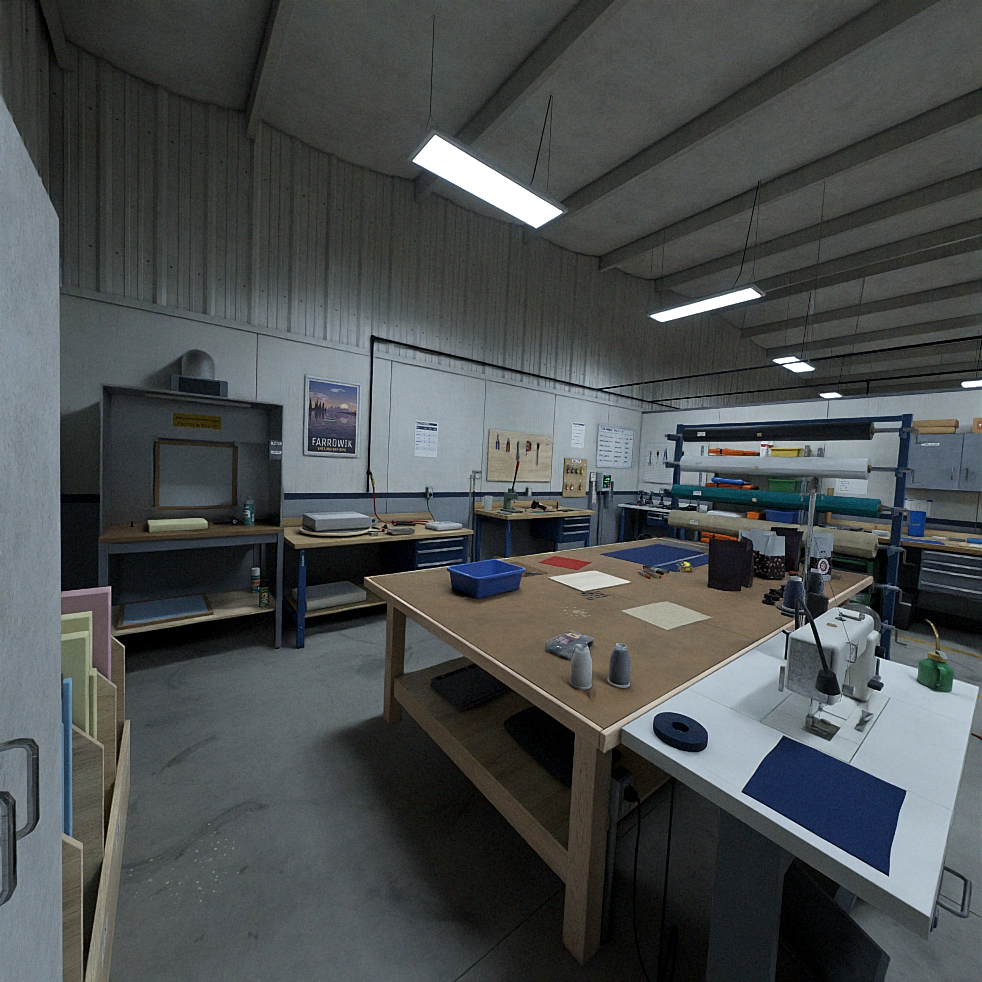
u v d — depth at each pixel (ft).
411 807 5.656
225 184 10.681
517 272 16.760
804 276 21.452
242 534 9.417
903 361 31.600
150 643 10.030
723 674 4.469
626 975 3.890
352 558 13.386
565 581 7.716
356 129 11.160
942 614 13.940
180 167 10.093
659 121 11.202
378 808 5.615
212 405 10.374
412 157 8.568
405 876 4.716
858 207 15.751
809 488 16.845
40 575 2.112
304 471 12.307
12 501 1.723
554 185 13.888
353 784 6.006
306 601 10.837
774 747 3.295
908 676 4.626
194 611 9.473
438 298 14.675
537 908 4.447
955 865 5.178
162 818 5.307
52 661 2.345
